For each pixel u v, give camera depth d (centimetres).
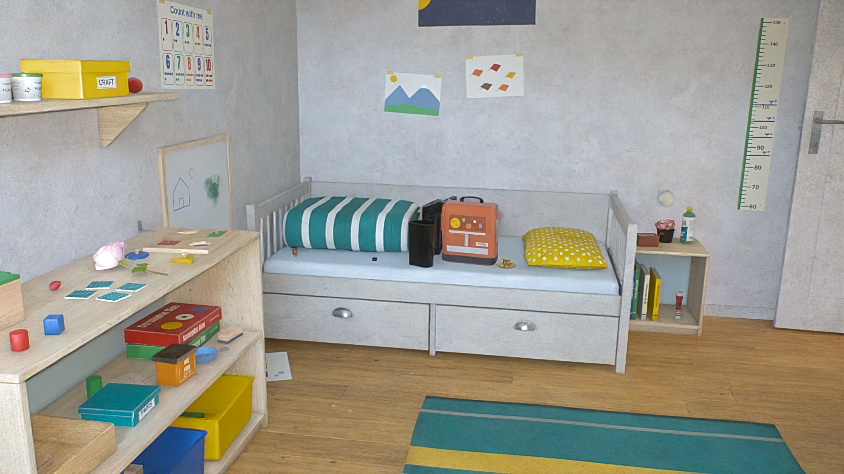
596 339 305.2
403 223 330.6
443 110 377.6
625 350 303.5
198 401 252.5
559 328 306.6
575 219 373.0
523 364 314.0
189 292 247.9
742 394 288.9
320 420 261.9
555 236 335.3
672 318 358.4
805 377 306.0
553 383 295.8
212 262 205.3
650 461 237.2
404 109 380.6
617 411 272.8
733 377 304.7
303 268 321.8
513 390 288.8
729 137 358.6
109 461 165.7
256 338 242.4
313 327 324.6
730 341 344.7
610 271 317.1
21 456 133.2
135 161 233.7
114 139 213.7
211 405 252.2
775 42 344.4
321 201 361.7
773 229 365.6
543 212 374.8
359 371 303.9
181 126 262.6
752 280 373.2
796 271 352.8
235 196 313.3
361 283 316.2
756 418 269.3
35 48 184.8
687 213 356.9
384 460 236.4
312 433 252.7
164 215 251.1
